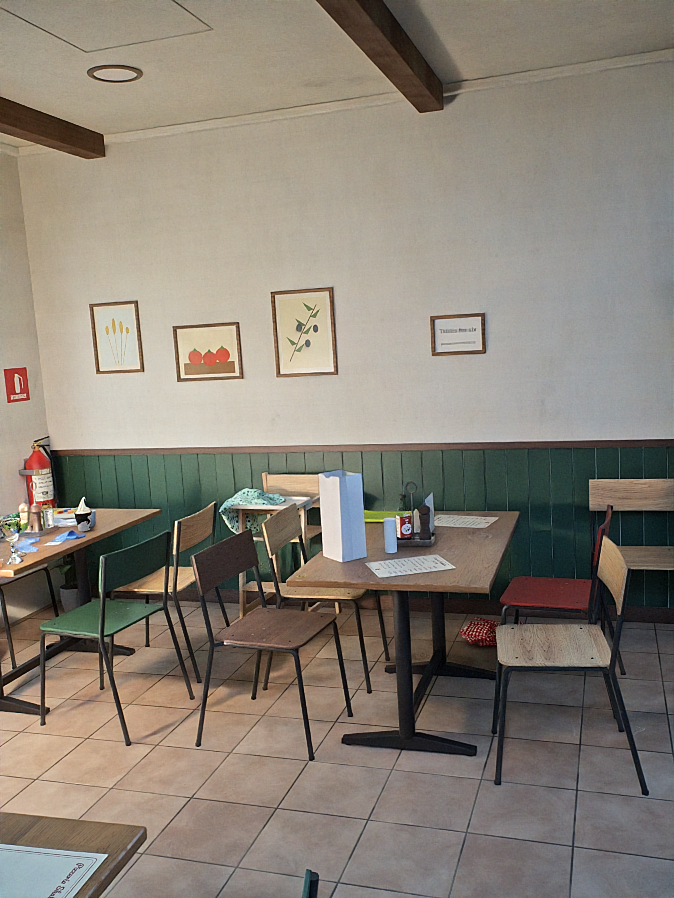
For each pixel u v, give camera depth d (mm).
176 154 4989
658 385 4373
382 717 3622
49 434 5555
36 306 5437
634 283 4335
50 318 5419
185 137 4956
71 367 5427
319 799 3015
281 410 5031
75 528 4249
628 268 4333
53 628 3644
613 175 4289
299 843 2764
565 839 2704
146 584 4227
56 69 3858
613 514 4529
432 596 3947
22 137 4511
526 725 3477
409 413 4796
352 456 4928
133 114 4659
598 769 3110
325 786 3099
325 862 2658
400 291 4706
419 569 3141
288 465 5060
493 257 4527
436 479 4796
